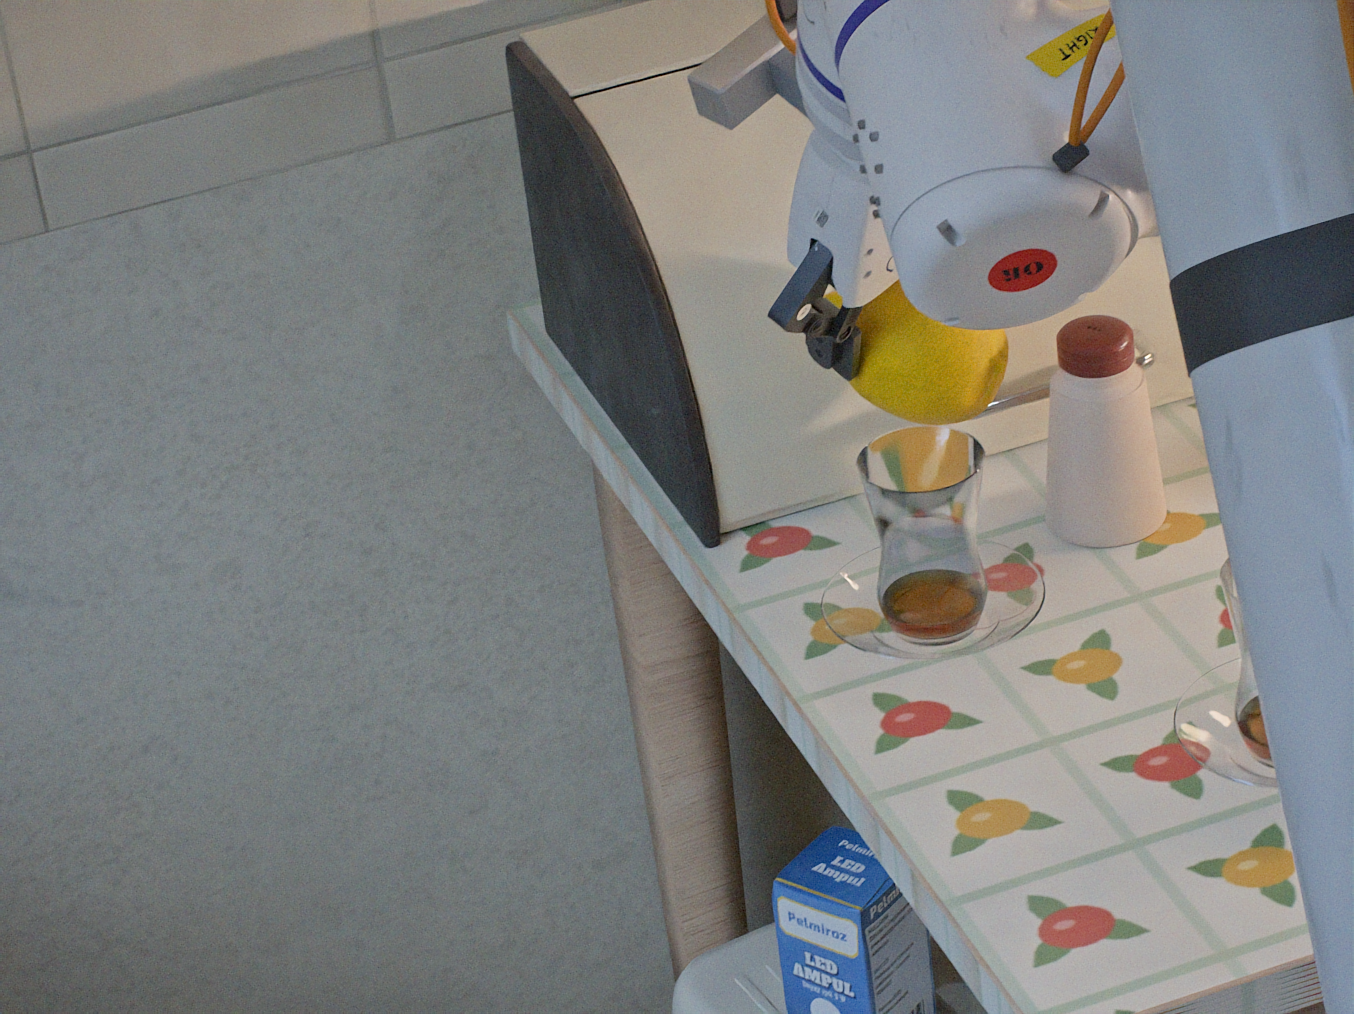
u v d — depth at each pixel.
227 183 2.160
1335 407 1.005
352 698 2.350
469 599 2.345
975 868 1.745
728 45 1.856
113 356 2.184
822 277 1.848
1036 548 1.962
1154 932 1.693
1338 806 1.013
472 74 2.180
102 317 2.171
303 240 2.192
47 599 2.243
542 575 2.356
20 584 2.233
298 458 2.258
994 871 1.742
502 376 2.280
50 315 2.159
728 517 1.994
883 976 2.074
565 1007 2.521
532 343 2.201
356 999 2.458
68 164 2.120
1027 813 1.775
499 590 2.350
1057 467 1.948
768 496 1.997
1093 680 1.859
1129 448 1.931
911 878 1.756
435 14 2.155
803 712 1.864
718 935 2.417
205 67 2.121
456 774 2.403
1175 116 1.036
